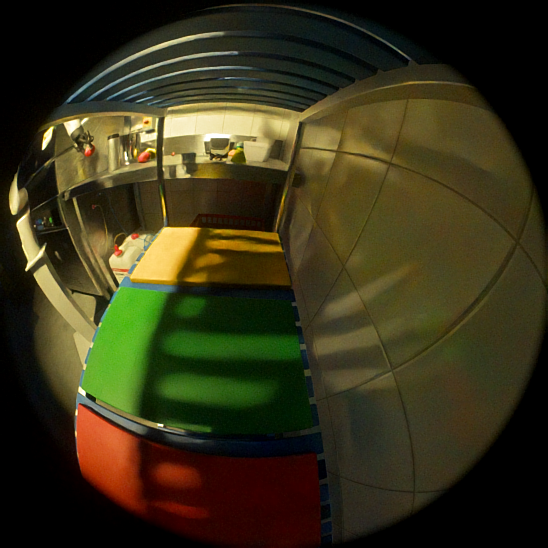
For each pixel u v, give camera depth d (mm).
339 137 288
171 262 367
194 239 454
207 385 199
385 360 170
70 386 320
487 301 56
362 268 244
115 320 222
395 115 122
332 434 228
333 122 302
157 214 1183
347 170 277
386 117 140
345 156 277
